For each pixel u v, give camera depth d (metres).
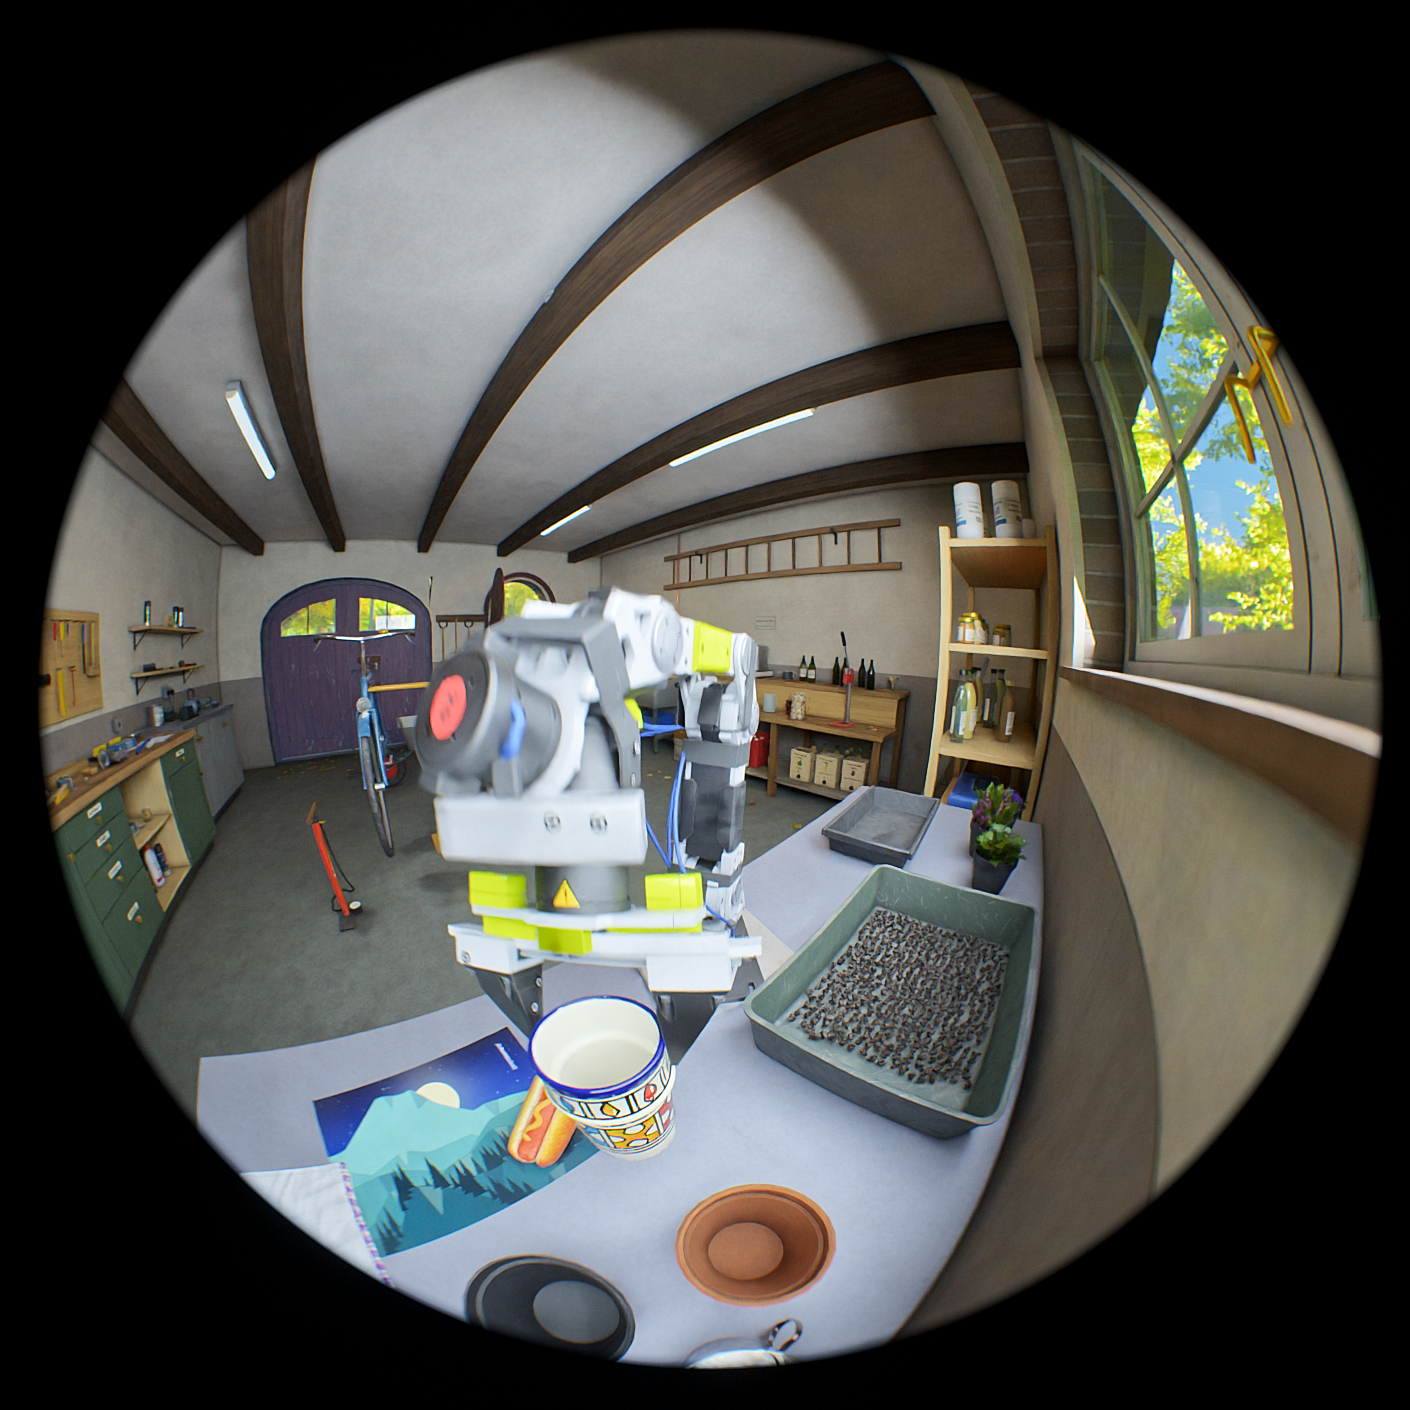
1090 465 0.588
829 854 0.828
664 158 0.343
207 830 1.044
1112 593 0.623
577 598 5.766
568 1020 0.186
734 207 0.540
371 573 3.491
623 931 0.183
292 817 1.877
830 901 0.653
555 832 0.138
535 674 0.236
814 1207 0.106
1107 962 0.182
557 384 1.511
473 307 0.829
